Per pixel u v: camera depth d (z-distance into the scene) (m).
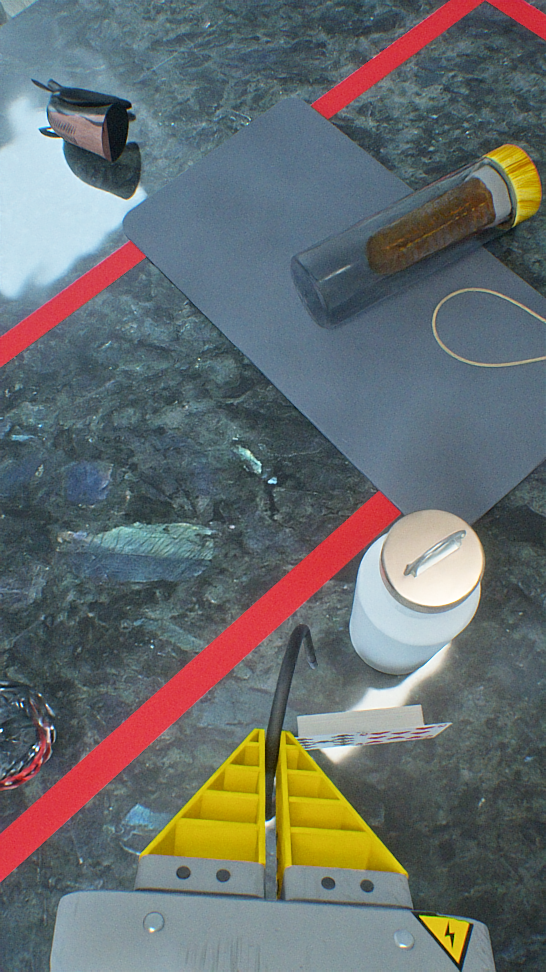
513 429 0.640
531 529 0.614
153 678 0.599
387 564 0.370
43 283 0.734
